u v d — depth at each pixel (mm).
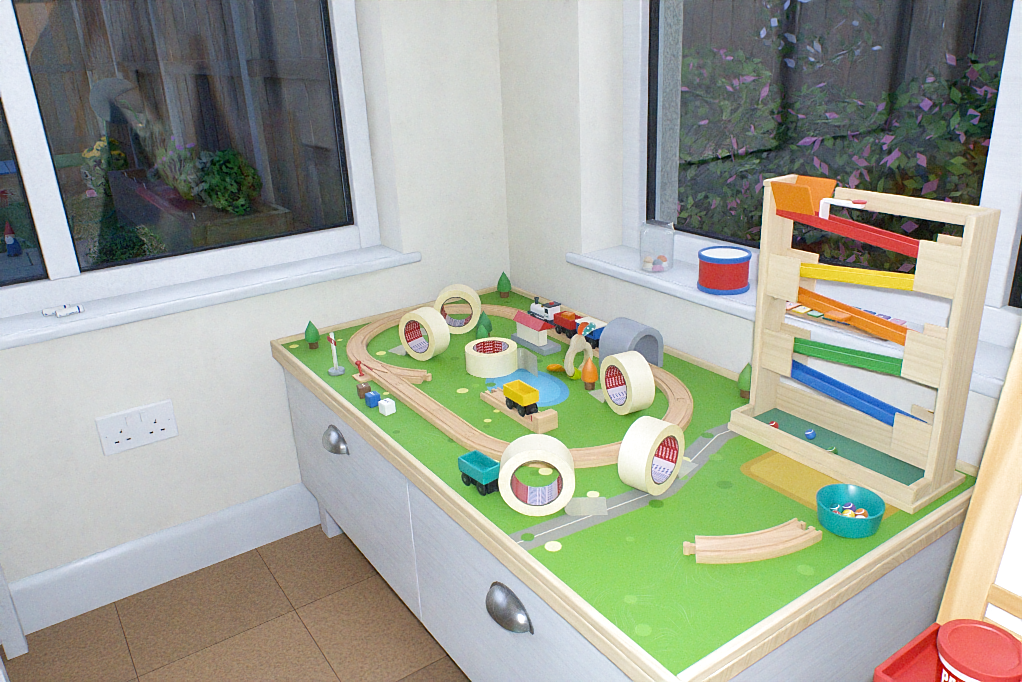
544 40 1707
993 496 726
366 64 1781
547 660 999
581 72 1641
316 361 1611
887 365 1065
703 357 1534
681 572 932
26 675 1487
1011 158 1103
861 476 1070
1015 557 719
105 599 1665
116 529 1653
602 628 840
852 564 913
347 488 1540
